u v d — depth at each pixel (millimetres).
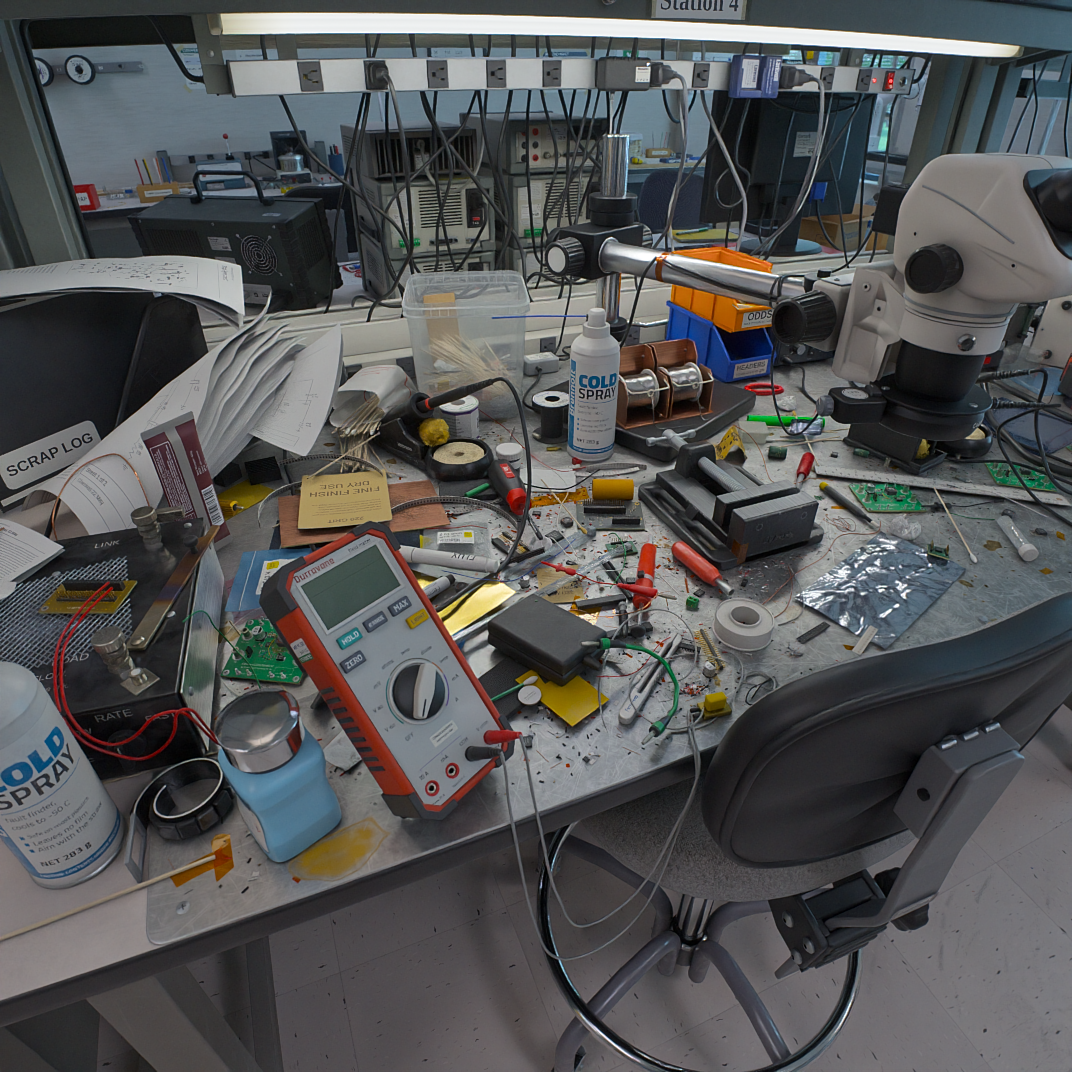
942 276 558
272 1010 951
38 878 443
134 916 435
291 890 451
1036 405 787
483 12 724
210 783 519
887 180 4639
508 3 728
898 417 663
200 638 572
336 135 3562
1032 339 1398
